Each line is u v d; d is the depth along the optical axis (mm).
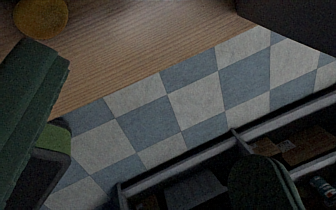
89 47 216
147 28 222
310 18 159
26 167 895
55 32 180
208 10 231
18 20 170
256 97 1467
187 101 1312
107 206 1621
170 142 1460
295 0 164
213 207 1642
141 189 1502
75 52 215
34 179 939
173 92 1246
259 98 1480
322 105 1574
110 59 228
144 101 1220
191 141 1516
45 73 53
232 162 1648
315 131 1644
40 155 885
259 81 1397
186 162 1491
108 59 227
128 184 1542
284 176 92
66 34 204
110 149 1337
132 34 221
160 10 217
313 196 1314
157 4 213
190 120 1405
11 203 972
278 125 1562
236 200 101
